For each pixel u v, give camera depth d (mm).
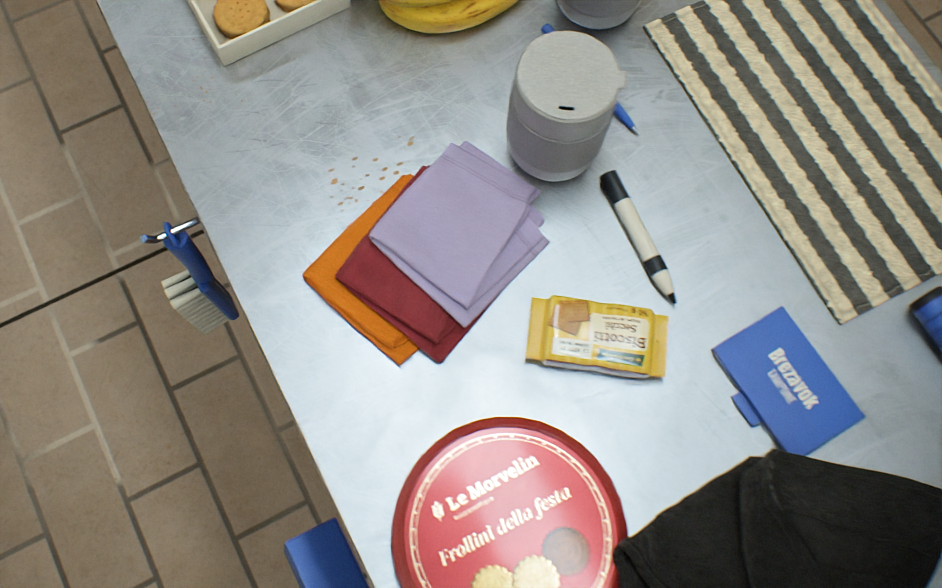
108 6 1155
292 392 993
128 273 1947
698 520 928
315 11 1127
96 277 1944
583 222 1058
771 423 968
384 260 1024
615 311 997
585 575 915
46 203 2000
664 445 975
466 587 911
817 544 889
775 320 1005
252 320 1020
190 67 1126
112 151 2041
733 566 910
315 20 1141
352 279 1011
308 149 1089
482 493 941
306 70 1124
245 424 1842
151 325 1909
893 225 1052
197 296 1243
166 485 1803
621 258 1044
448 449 956
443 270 1010
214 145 1091
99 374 1875
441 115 1104
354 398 991
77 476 1808
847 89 1110
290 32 1136
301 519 1781
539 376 999
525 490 942
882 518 887
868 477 908
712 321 1019
